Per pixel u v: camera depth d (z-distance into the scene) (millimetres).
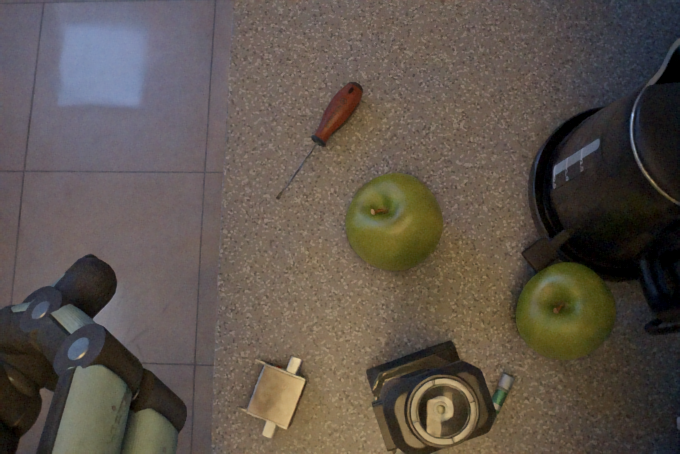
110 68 1744
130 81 1736
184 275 1646
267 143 751
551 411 694
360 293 720
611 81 753
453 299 716
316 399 702
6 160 1709
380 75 761
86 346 249
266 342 714
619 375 698
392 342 710
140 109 1722
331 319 716
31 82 1744
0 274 1659
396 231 634
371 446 693
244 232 734
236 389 706
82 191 1689
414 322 713
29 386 295
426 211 641
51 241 1670
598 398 694
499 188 735
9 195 1693
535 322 631
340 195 739
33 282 1653
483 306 714
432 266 723
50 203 1686
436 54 764
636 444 685
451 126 749
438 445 359
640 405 692
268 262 728
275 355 711
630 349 702
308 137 751
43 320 273
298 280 724
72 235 1671
